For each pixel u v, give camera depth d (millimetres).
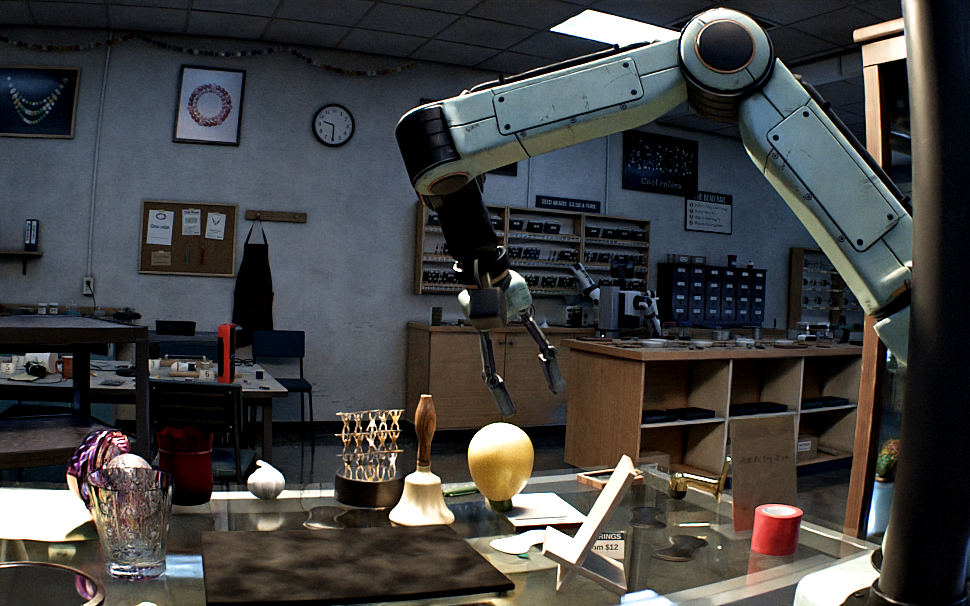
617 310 6102
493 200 6641
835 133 470
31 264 5118
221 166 5707
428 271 6401
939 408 337
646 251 7162
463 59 6282
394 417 1062
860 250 452
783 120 481
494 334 6133
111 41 5303
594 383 4783
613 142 7125
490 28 5424
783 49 5311
